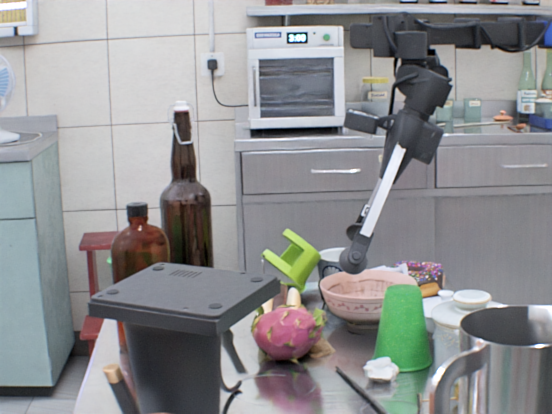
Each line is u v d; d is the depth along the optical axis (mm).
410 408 1089
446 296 1303
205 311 910
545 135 2760
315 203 2791
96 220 3214
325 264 1530
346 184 2763
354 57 3131
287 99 2926
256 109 2833
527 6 2915
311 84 3093
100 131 3145
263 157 2732
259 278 1006
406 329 1201
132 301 947
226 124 3162
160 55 3098
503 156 2767
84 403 1121
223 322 907
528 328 869
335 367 1222
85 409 1103
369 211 1345
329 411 1091
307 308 1478
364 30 1265
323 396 1136
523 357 762
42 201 2862
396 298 1201
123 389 915
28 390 2939
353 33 1285
